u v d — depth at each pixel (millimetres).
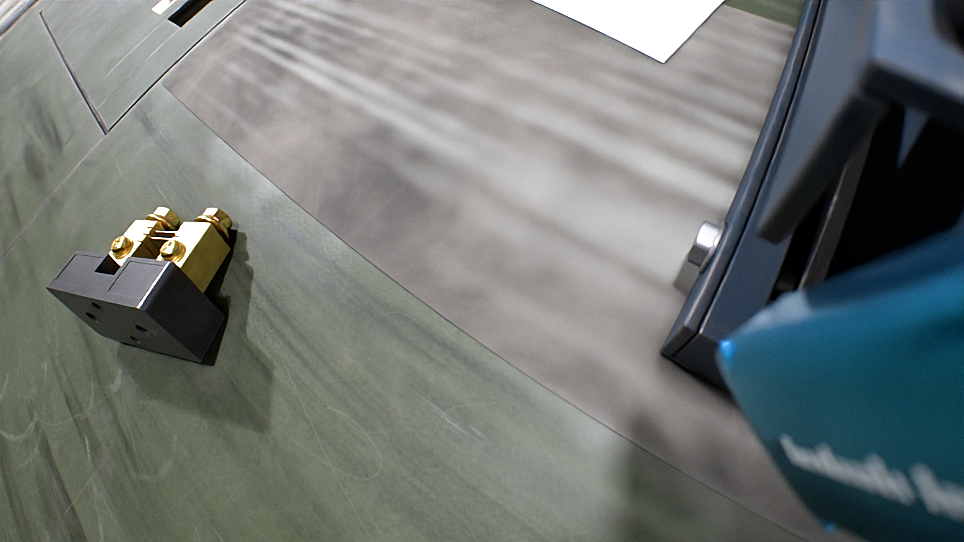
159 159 232
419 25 244
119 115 272
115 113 275
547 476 117
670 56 196
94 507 127
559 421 126
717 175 159
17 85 374
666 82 188
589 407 126
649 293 141
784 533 93
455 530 113
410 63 227
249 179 207
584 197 166
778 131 120
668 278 143
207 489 129
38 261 211
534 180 174
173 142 238
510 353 140
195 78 269
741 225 108
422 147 194
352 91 224
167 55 300
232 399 147
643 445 116
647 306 139
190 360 159
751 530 96
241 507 124
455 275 159
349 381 145
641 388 126
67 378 163
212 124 237
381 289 162
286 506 123
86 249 206
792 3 201
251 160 213
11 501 130
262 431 139
